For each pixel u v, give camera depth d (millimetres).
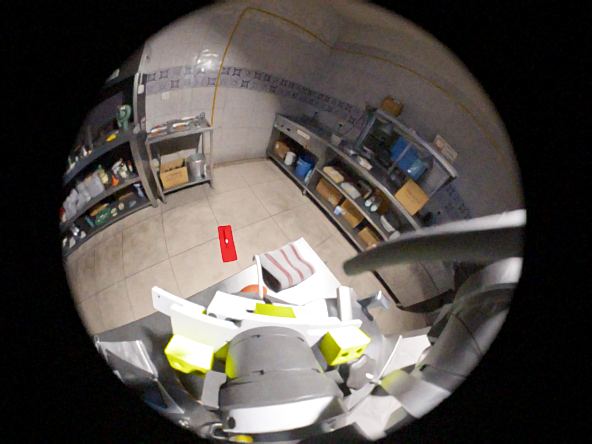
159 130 701
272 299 134
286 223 1626
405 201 1033
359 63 933
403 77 675
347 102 1440
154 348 114
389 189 1171
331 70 1274
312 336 75
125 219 807
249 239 1334
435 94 501
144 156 751
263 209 1638
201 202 1379
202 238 1149
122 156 630
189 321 55
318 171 1689
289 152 2133
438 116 647
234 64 800
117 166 573
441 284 798
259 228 1455
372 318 198
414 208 982
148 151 661
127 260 642
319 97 1692
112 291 375
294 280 337
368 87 1103
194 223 1201
